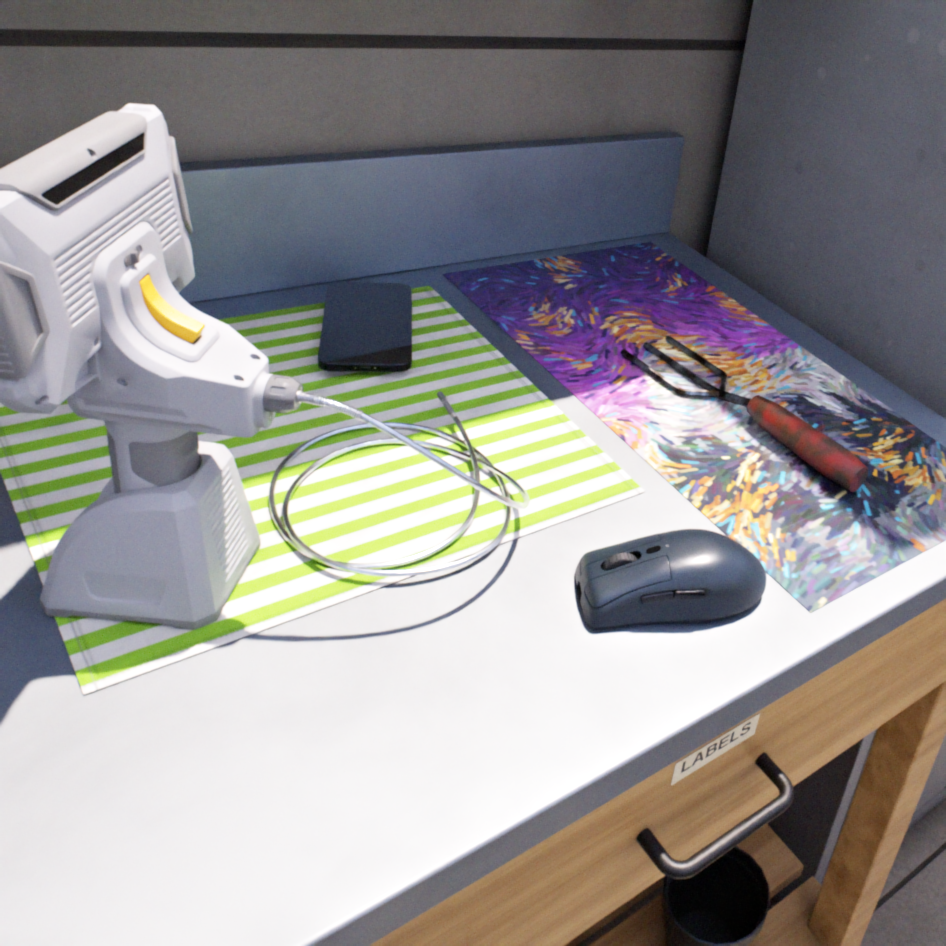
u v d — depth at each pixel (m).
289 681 0.543
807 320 1.138
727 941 1.125
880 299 1.052
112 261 0.475
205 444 0.573
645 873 0.644
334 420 0.748
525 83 0.991
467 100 0.957
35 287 0.427
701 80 1.144
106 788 0.472
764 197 1.152
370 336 0.831
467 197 0.984
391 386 0.801
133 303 0.489
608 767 0.537
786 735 0.694
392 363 0.802
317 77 0.852
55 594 0.541
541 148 1.016
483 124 0.981
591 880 0.598
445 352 0.861
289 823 0.475
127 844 0.451
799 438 0.814
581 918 0.613
